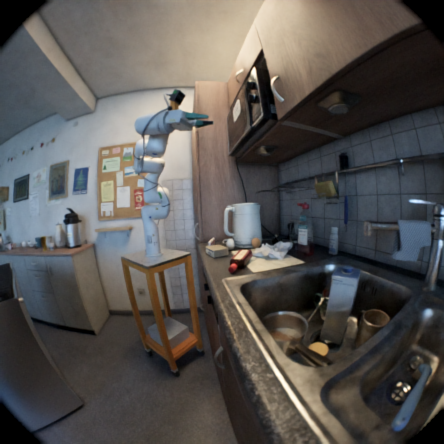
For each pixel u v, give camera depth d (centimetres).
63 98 91.0
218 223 110.6
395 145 34.0
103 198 152.6
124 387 70.6
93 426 27.8
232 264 56.5
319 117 44.3
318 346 32.8
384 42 7.8
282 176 112.0
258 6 51.4
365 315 32.3
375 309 34.7
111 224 158.0
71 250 118.4
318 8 14.1
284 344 34.4
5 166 102.3
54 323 109.6
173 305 178.6
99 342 111.1
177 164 167.9
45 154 127.3
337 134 55.1
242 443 26.3
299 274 51.3
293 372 15.9
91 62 77.7
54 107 95.4
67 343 93.3
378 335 16.7
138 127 46.2
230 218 111.9
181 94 43.4
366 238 52.2
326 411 8.5
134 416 48.8
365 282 40.6
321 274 53.4
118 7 32.0
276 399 12.3
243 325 28.2
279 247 75.4
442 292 15.5
